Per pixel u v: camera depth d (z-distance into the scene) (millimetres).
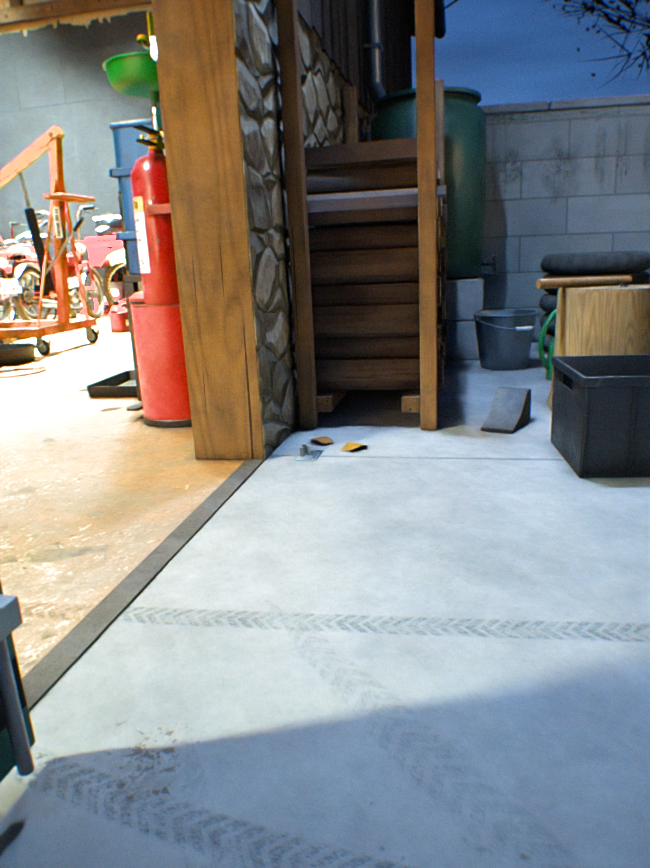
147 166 1684
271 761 688
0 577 1137
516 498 1394
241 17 1509
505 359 2867
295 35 1748
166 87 1531
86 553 1221
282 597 1030
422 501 1403
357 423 2087
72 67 7345
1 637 575
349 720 746
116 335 5229
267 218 1739
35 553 1230
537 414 2093
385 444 1840
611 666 816
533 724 723
